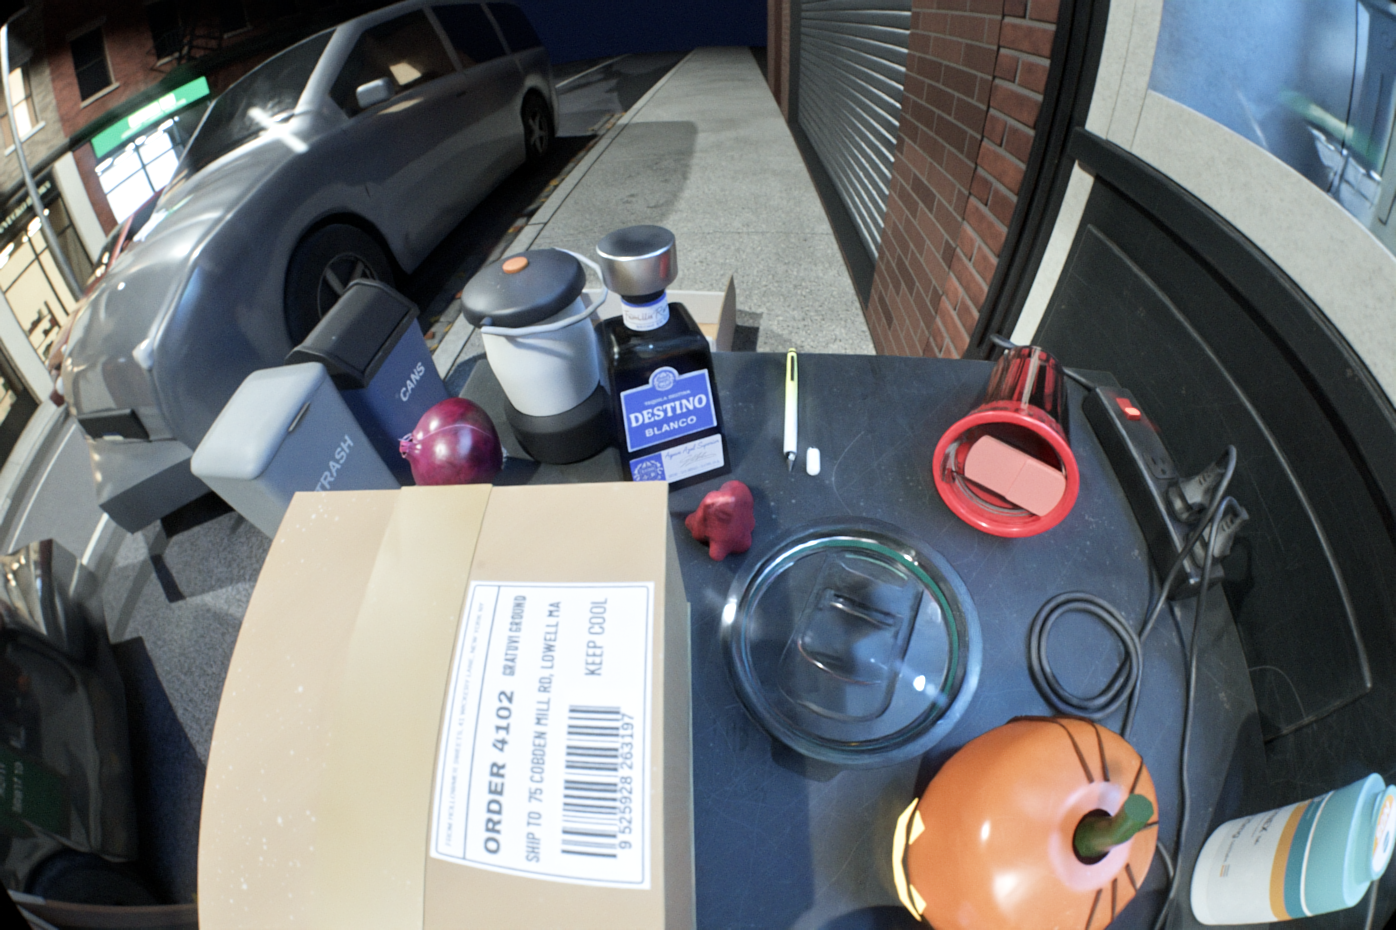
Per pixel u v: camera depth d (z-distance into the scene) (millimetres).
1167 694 213
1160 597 242
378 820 106
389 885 92
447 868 100
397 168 1843
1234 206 224
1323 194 118
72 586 652
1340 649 117
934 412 387
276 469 721
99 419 935
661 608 158
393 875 95
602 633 152
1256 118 256
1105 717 215
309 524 182
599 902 97
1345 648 112
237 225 1031
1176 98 274
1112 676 231
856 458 359
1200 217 260
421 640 149
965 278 953
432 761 122
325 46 1347
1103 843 98
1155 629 244
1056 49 451
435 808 112
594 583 164
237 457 676
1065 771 129
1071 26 402
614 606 158
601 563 169
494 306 259
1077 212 473
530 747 127
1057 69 468
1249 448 243
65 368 854
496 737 129
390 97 1486
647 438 296
